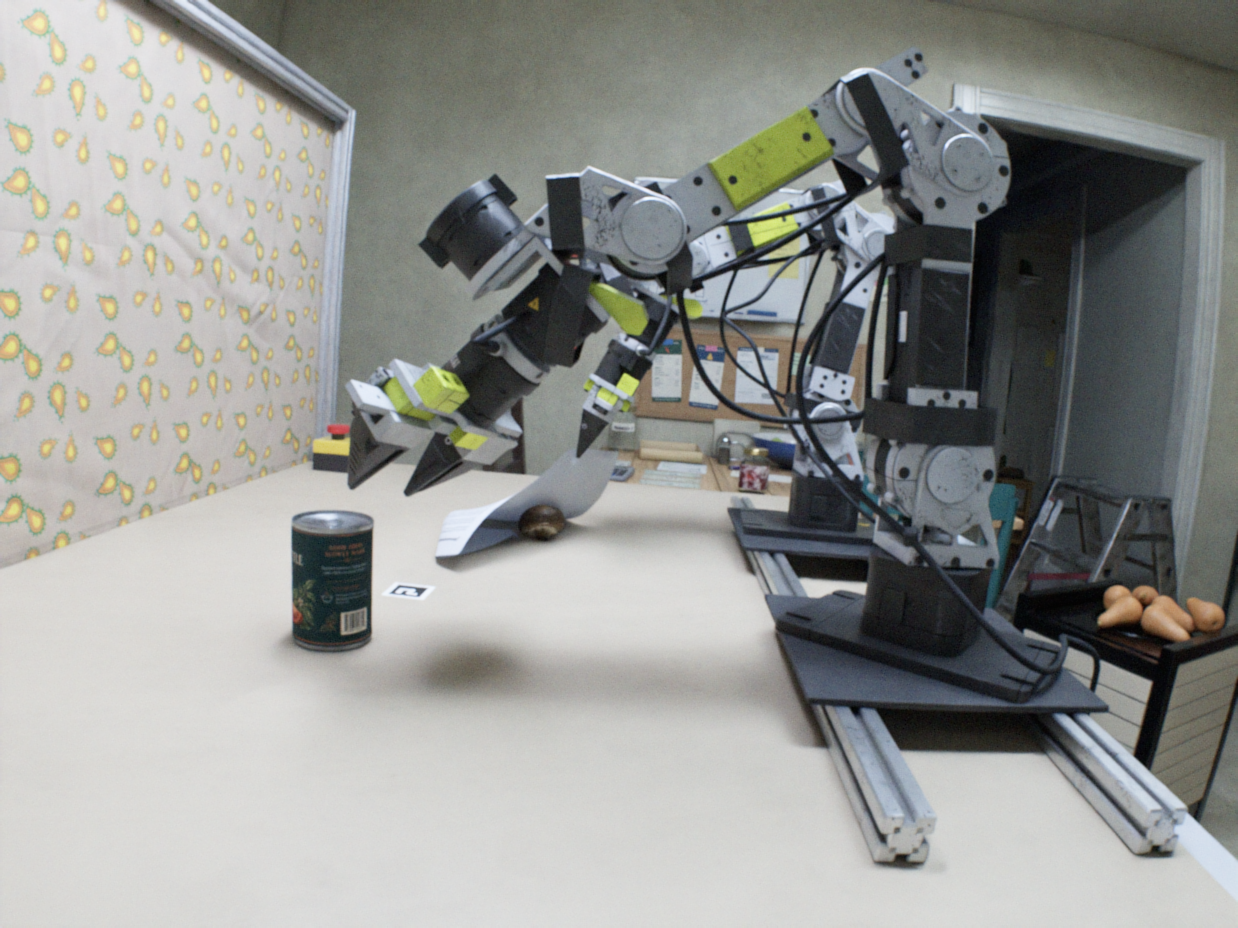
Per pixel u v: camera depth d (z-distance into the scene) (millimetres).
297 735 469
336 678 558
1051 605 1595
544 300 537
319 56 2660
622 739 507
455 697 549
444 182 2692
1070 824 409
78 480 805
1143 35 2332
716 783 458
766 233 936
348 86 2668
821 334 1001
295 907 315
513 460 2555
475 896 340
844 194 604
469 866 362
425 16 2614
